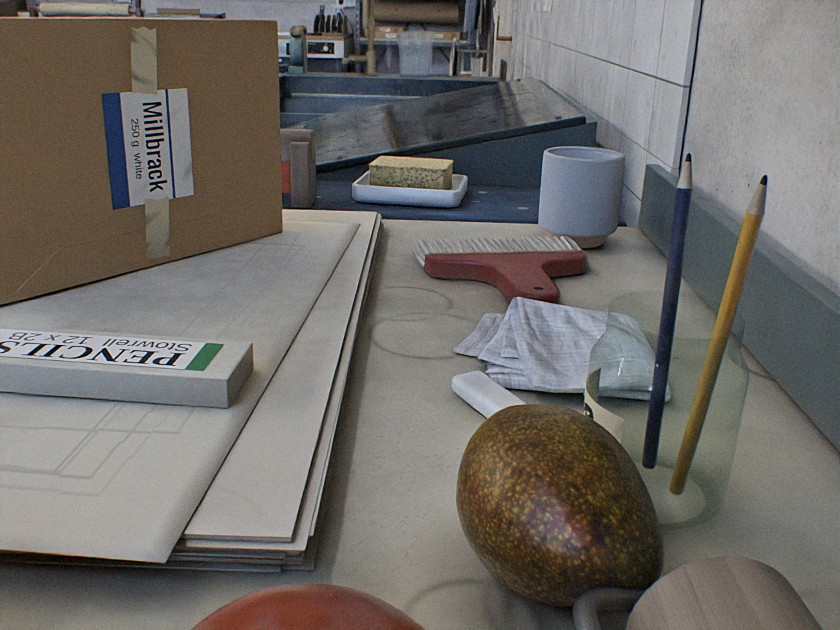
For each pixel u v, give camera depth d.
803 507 0.386
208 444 0.391
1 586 0.319
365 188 0.944
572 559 0.276
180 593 0.319
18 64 0.521
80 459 0.375
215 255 0.682
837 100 0.536
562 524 0.279
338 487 0.393
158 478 0.362
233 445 0.393
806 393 0.475
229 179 0.687
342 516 0.371
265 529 0.331
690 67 0.842
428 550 0.349
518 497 0.289
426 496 0.388
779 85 0.630
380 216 0.837
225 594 0.319
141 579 0.326
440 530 0.363
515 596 0.323
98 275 0.607
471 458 0.314
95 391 0.427
